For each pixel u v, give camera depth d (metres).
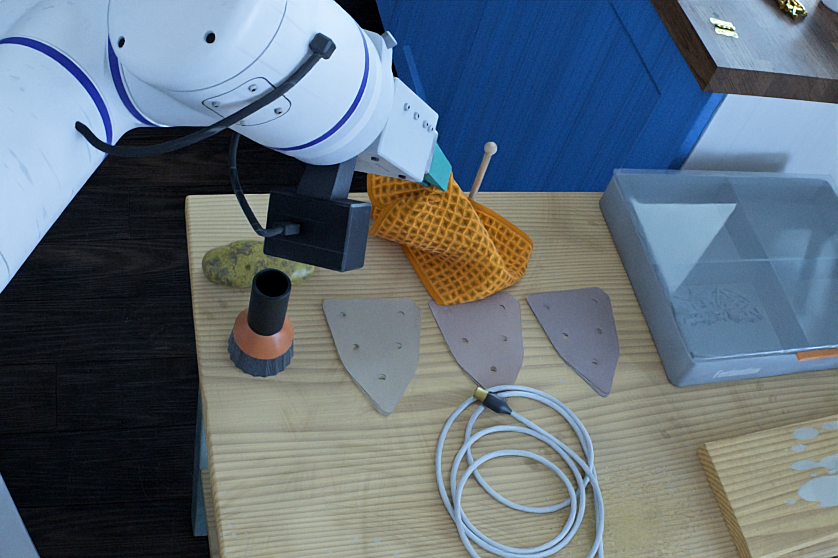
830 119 1.063
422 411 0.809
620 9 1.160
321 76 0.515
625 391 0.874
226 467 0.734
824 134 1.086
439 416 0.810
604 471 0.815
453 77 1.757
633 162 1.153
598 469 0.815
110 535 1.407
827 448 0.866
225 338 0.807
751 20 1.030
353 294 0.868
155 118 0.533
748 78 0.973
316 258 0.633
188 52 0.442
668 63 1.063
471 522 0.756
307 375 0.804
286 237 0.641
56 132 0.479
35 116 0.469
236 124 0.522
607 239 0.990
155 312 1.676
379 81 0.584
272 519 0.717
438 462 0.777
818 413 0.914
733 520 0.798
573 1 1.300
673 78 1.055
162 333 1.654
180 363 1.626
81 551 1.378
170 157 1.908
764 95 1.002
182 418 1.563
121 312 1.658
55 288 1.653
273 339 0.769
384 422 0.794
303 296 0.853
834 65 1.022
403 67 2.057
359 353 0.827
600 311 0.923
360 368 0.818
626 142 1.183
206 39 0.441
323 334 0.833
